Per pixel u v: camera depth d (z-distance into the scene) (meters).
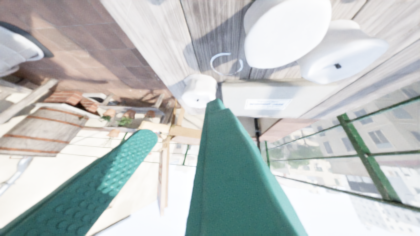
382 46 0.116
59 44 0.974
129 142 0.094
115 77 1.332
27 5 0.724
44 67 1.273
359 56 0.131
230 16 0.157
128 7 0.157
